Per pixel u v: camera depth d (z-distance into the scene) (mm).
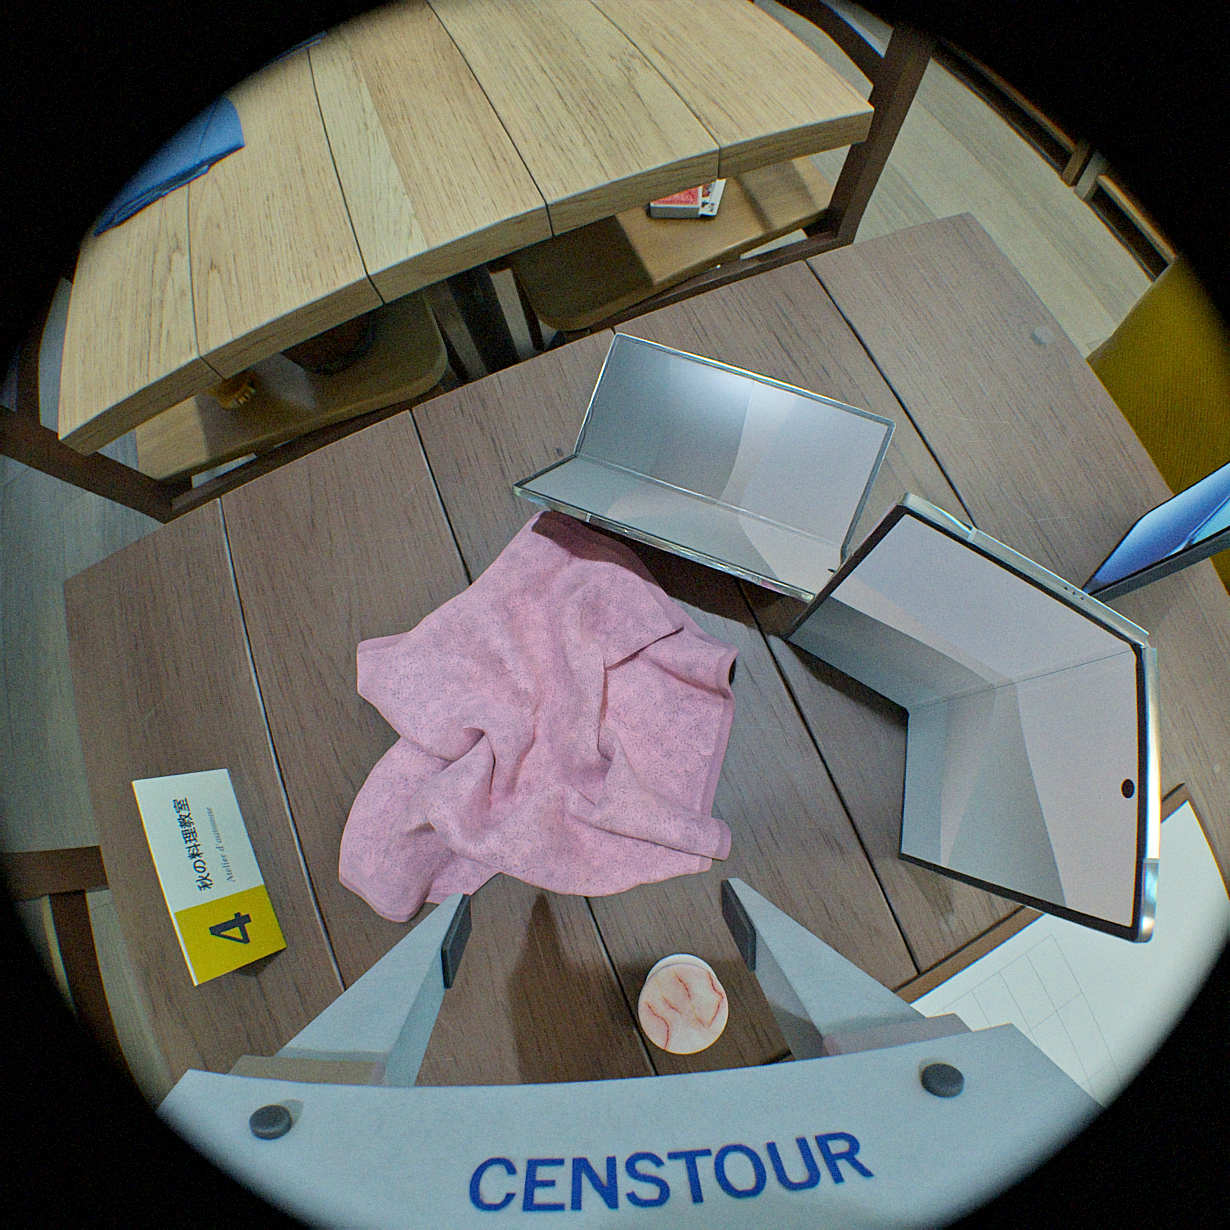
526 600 297
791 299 343
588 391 337
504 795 278
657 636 287
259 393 679
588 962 268
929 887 265
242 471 680
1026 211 1211
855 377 327
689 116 387
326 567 323
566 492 274
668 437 313
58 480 1226
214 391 635
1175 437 404
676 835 249
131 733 309
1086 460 307
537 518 307
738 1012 258
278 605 320
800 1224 56
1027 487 306
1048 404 316
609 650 288
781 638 296
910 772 269
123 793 301
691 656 273
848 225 684
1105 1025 238
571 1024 262
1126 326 397
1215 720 270
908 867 267
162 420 683
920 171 1252
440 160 393
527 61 417
